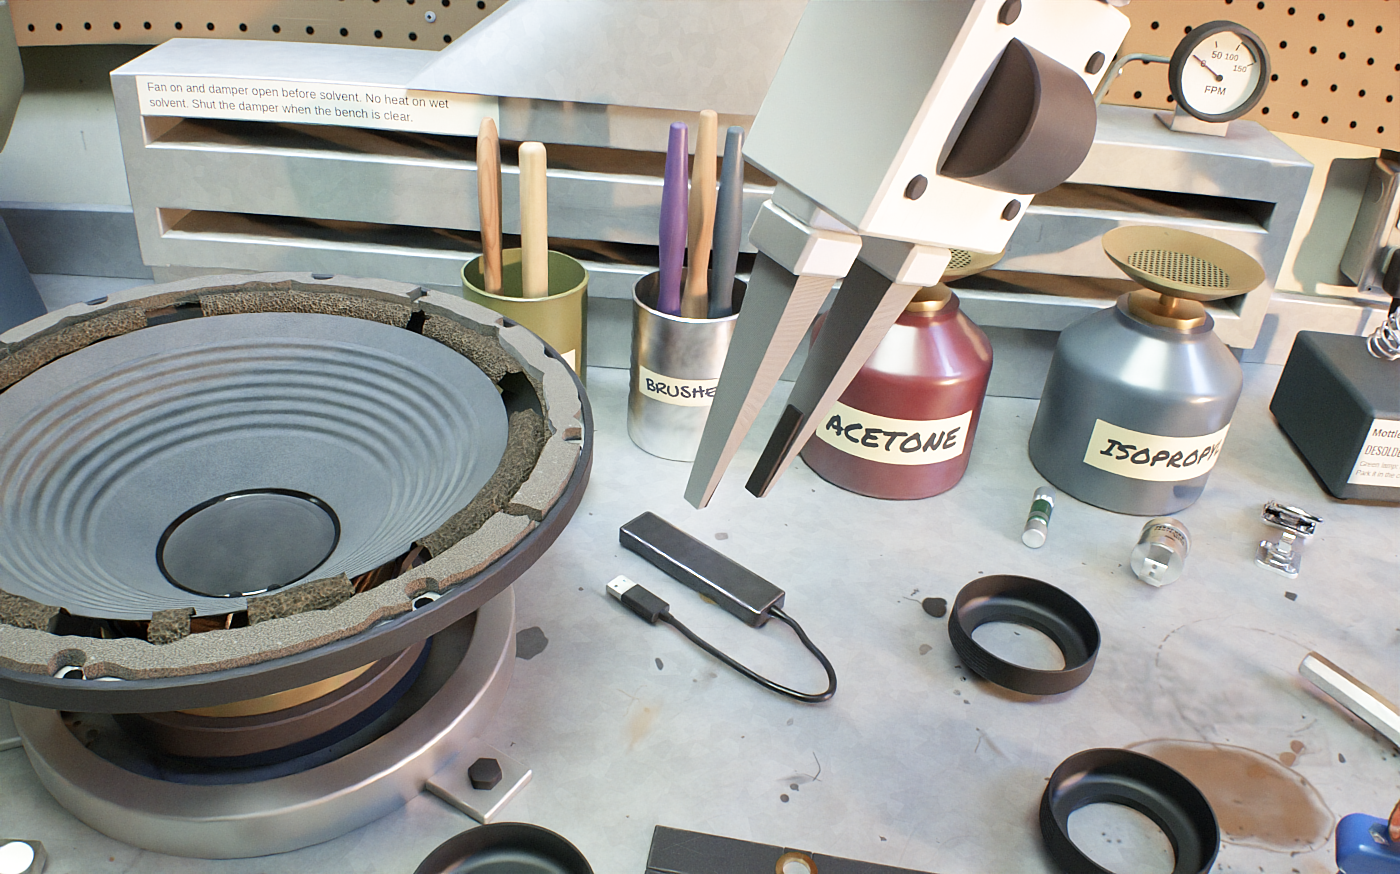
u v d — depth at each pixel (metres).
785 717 0.519
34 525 0.435
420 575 0.377
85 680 0.328
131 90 0.689
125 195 0.881
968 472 0.714
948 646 0.569
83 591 0.400
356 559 0.438
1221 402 0.643
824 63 0.249
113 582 0.428
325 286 0.571
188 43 0.751
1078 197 0.743
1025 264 0.735
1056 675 0.524
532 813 0.463
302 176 0.718
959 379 0.638
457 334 0.535
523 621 0.563
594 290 0.756
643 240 0.734
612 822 0.462
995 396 0.804
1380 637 0.595
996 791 0.490
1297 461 0.754
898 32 0.236
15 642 0.335
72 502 0.463
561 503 0.424
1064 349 0.682
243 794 0.429
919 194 0.249
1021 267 0.736
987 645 0.572
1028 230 0.722
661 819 0.465
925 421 0.645
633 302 0.672
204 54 0.726
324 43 0.781
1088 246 0.726
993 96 0.243
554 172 0.715
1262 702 0.548
